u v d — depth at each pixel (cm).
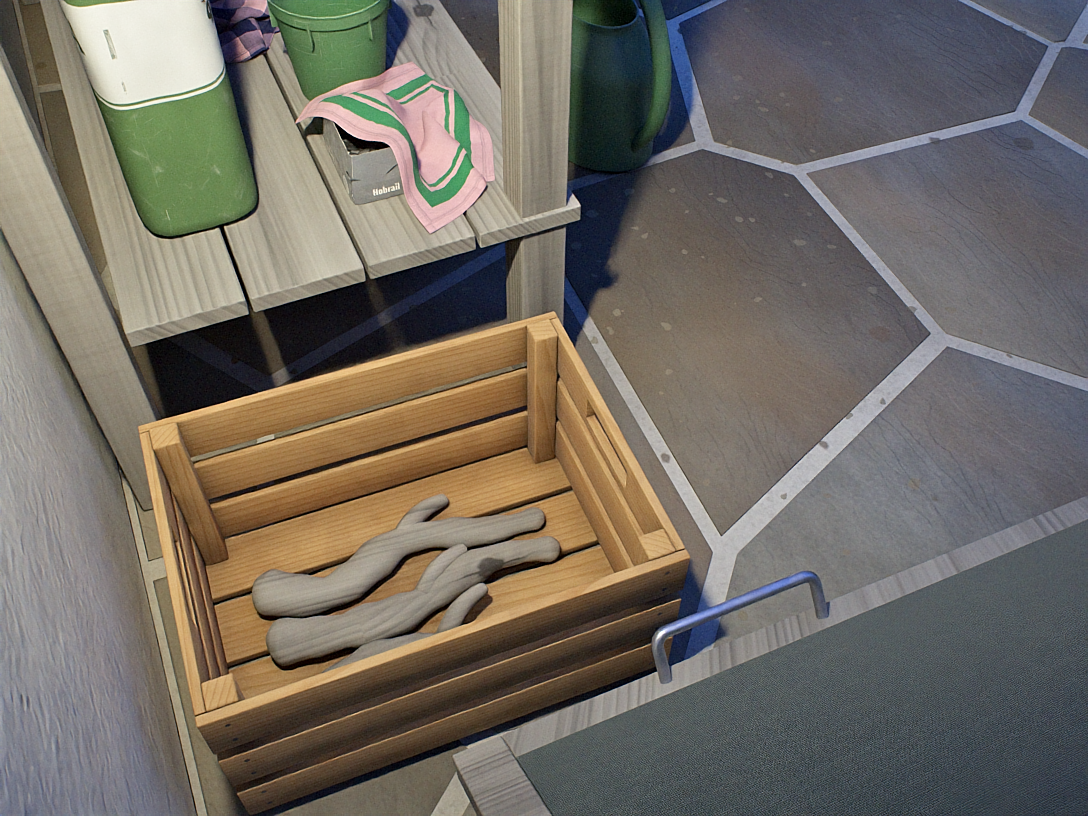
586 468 107.1
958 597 82.9
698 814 65.3
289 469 106.7
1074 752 62.0
